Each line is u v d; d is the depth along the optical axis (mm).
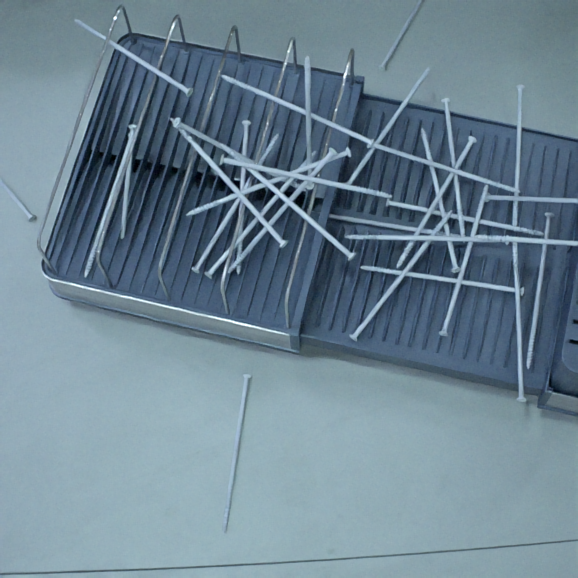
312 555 1251
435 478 1274
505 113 1415
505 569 1239
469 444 1285
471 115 1415
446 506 1263
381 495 1270
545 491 1265
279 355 1325
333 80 1339
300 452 1288
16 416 1310
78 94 1441
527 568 1238
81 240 1289
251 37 1460
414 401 1303
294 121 1330
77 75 1450
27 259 1372
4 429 1306
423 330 1264
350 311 1278
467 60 1440
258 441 1293
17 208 1394
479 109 1418
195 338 1334
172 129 1336
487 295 1275
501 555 1244
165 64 1355
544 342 1250
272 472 1282
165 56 1358
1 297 1357
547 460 1276
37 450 1297
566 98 1420
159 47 1361
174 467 1287
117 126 1335
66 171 1407
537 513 1257
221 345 1331
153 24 1471
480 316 1266
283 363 1322
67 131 1425
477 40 1449
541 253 1287
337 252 1302
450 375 1261
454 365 1247
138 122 1231
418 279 1289
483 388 1305
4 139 1425
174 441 1296
